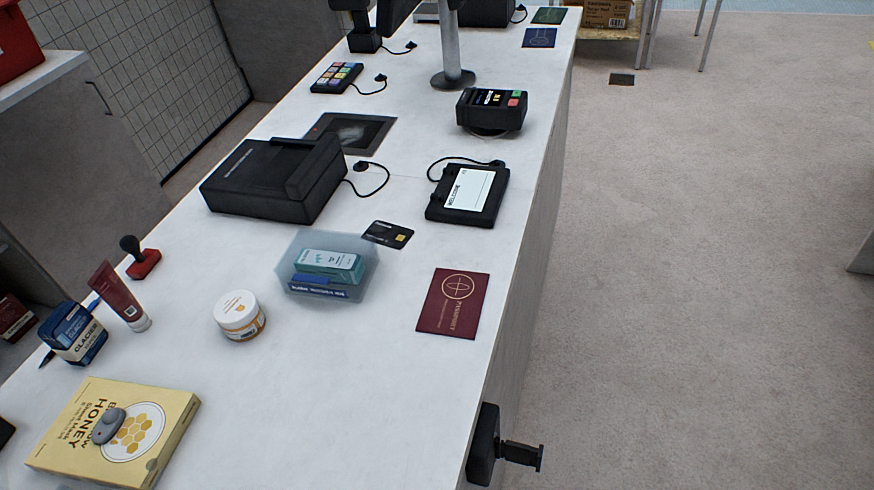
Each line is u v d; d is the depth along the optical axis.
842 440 1.434
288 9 2.717
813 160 2.329
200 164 2.815
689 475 1.412
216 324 0.781
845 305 1.755
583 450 1.493
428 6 1.581
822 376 1.578
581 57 3.286
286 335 0.753
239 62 3.065
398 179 1.001
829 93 2.716
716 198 2.210
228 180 0.948
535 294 1.505
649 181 2.335
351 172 1.034
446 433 0.621
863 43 3.078
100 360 0.753
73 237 1.837
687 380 1.617
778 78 2.874
